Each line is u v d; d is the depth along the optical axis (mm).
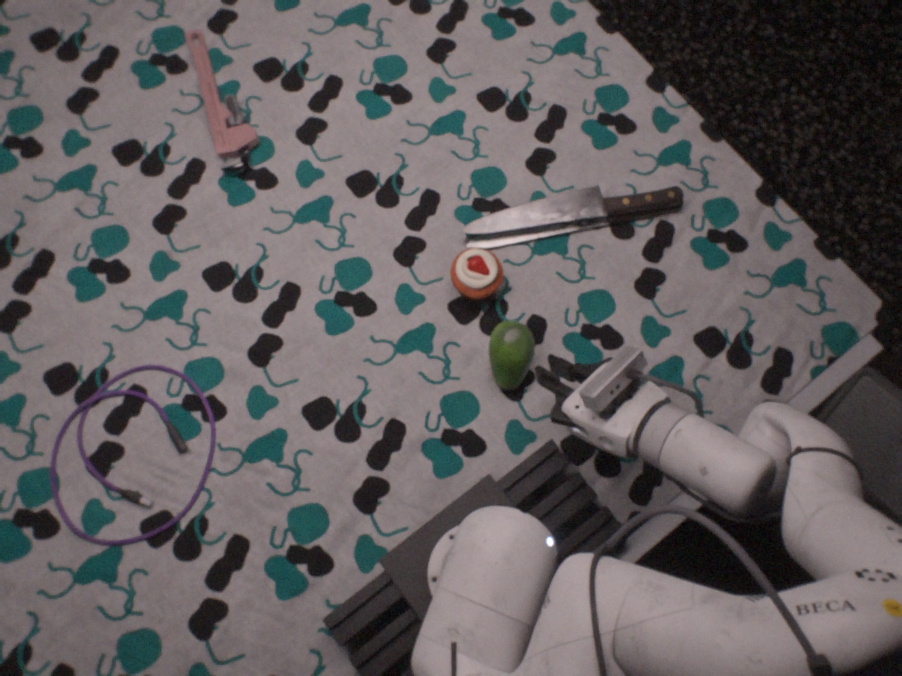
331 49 1225
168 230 1118
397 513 1008
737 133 2284
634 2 2416
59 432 1017
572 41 1248
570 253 1133
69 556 976
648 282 1123
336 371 1064
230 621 960
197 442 1026
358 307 1094
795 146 2278
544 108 1207
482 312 1099
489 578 643
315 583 978
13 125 1161
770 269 1137
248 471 1017
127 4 1236
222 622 959
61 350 1057
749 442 850
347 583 979
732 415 1067
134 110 1177
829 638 481
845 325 1115
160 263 1102
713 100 2316
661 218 1156
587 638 569
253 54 1216
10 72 1189
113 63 1201
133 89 1188
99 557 977
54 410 1032
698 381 1080
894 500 1816
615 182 1172
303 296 1095
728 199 1171
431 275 1113
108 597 963
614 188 1169
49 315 1072
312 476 1019
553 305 1106
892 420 1876
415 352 1077
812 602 503
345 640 921
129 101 1181
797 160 2264
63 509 989
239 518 998
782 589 1886
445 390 1062
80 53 1204
